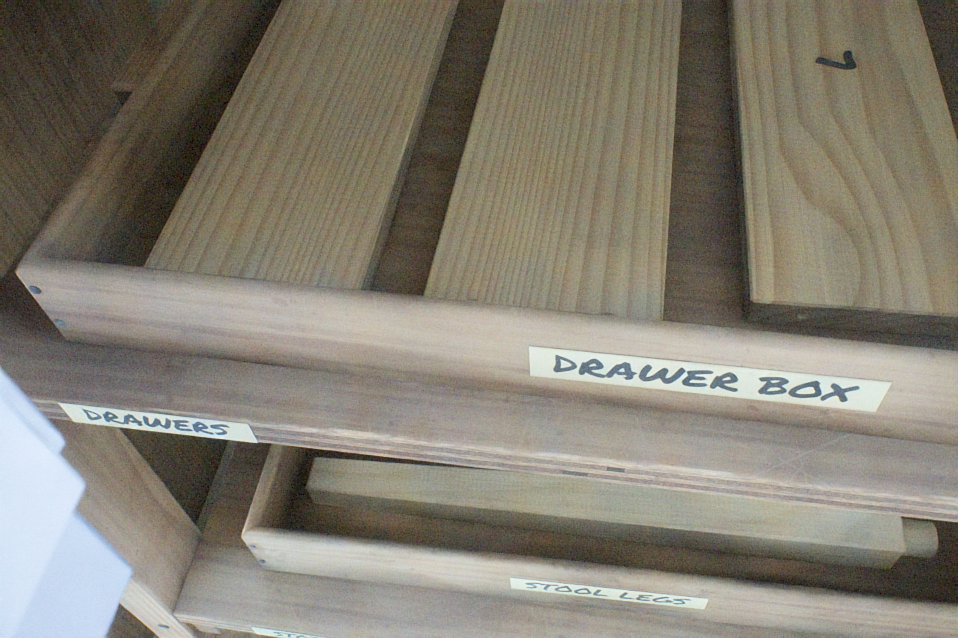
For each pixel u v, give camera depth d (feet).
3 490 0.326
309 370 1.192
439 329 1.059
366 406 1.151
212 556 2.072
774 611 1.818
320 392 1.168
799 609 1.790
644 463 1.080
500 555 1.834
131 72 1.403
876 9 1.520
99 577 0.432
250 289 1.073
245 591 2.015
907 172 1.269
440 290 1.174
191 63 1.450
